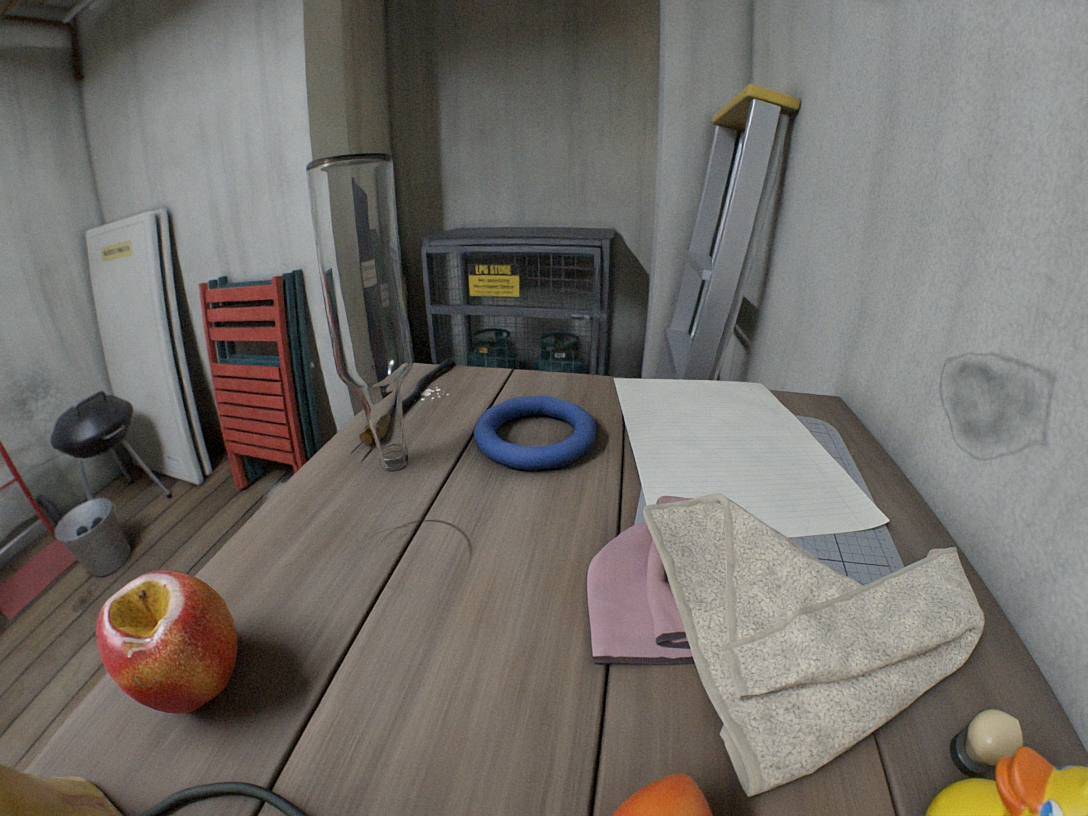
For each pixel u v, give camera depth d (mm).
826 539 286
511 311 1791
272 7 936
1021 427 215
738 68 866
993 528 231
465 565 285
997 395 242
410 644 227
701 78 899
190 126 1160
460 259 2157
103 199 1365
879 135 389
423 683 205
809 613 197
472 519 327
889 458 381
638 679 207
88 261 1389
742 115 766
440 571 280
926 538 276
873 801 127
